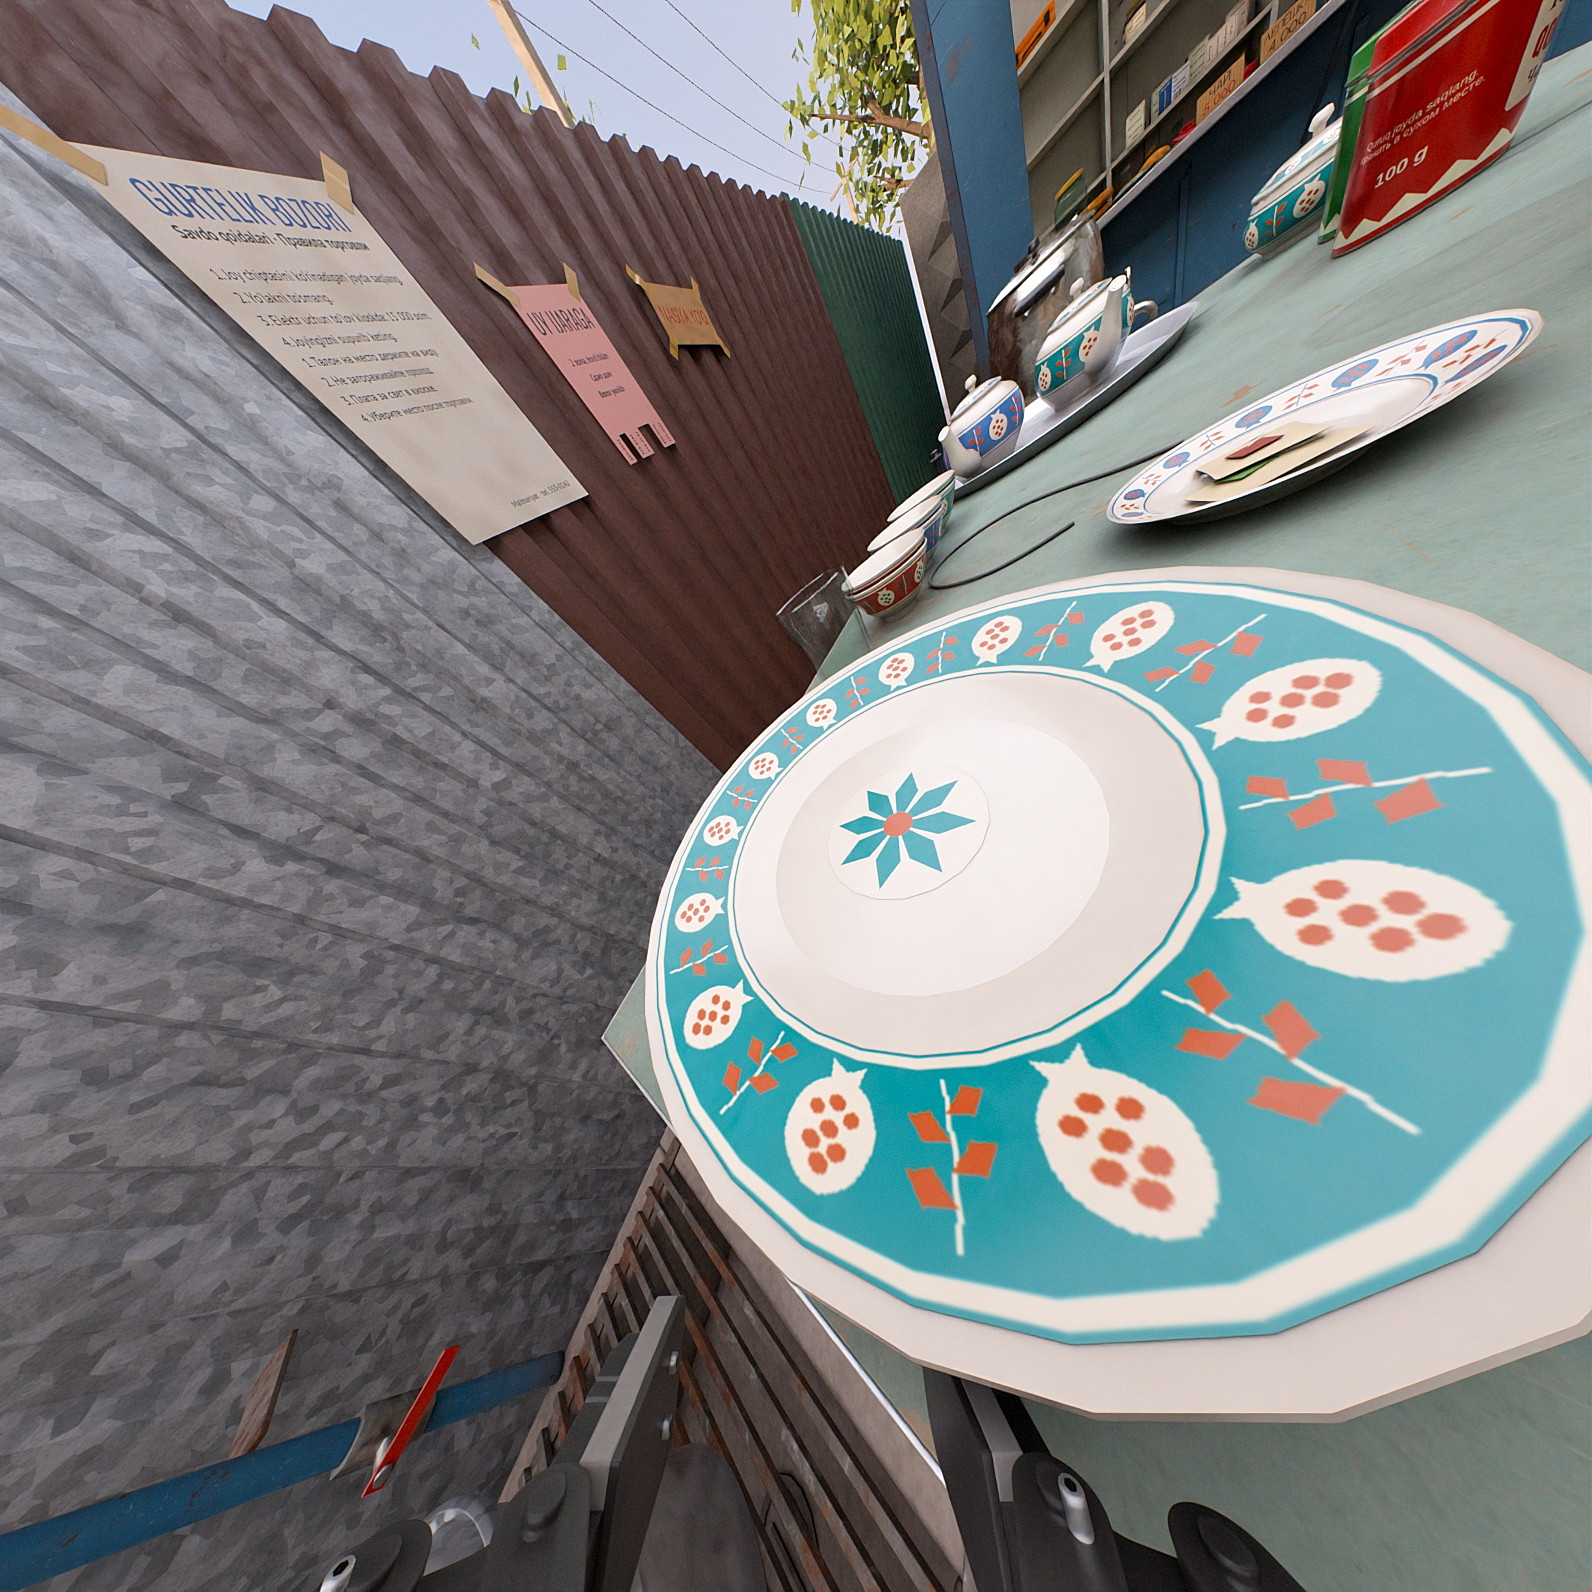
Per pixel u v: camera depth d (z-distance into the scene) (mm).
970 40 1224
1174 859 100
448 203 597
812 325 1475
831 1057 115
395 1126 468
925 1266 66
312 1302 420
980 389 521
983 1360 55
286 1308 407
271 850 415
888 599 376
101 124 368
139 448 371
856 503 1700
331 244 480
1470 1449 51
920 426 2553
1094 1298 54
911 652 249
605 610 748
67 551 344
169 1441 345
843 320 1716
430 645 527
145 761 369
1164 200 1309
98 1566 324
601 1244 638
